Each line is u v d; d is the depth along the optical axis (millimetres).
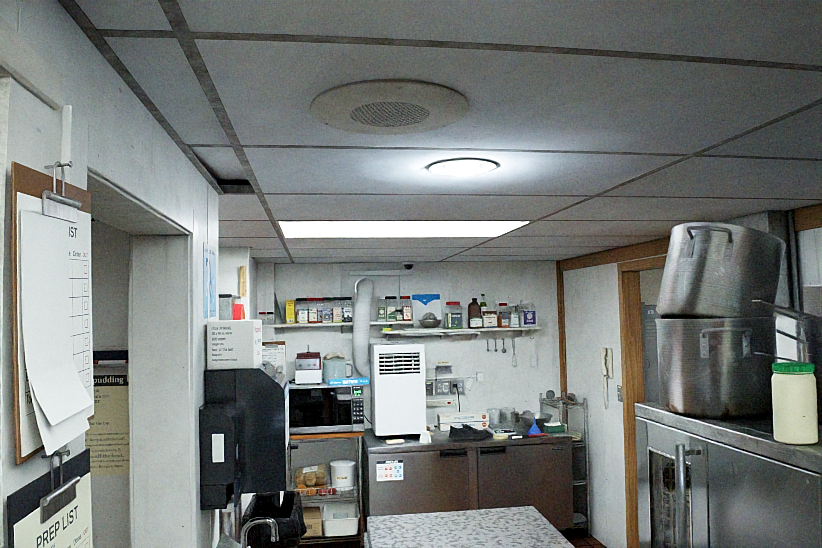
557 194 2219
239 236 3202
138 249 1550
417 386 4521
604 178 1954
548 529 2318
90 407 818
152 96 1118
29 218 639
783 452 1354
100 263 1816
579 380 5001
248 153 1551
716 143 1538
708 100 1202
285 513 3540
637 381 4221
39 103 710
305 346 4987
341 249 3985
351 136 1418
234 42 908
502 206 2423
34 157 698
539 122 1330
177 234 1561
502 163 1726
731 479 1534
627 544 4178
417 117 1240
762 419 1661
